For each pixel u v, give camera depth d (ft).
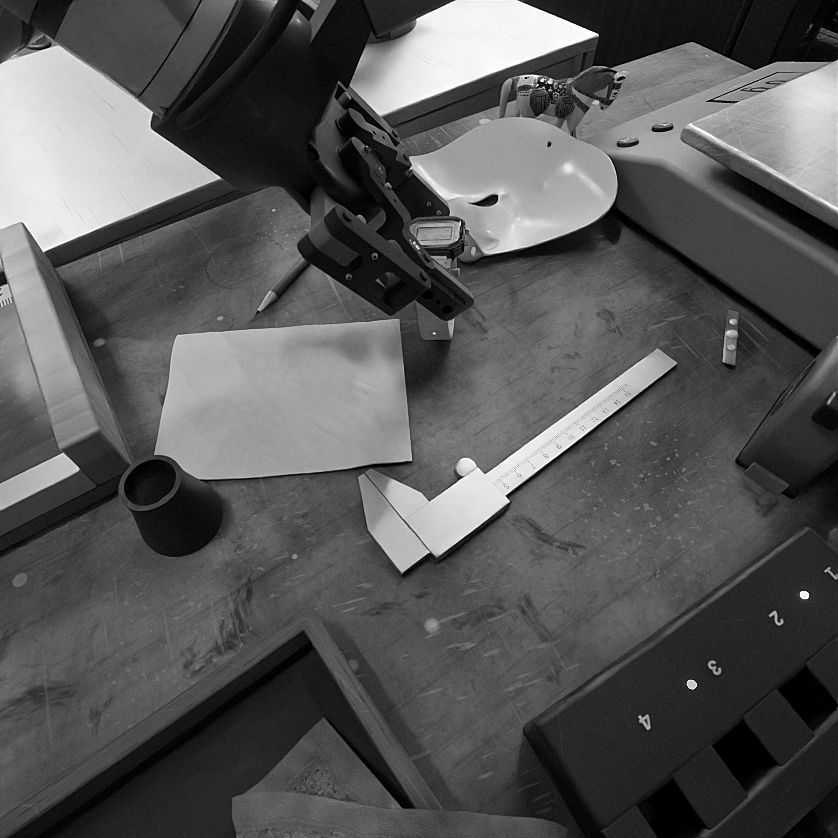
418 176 1.037
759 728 0.633
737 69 1.880
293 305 1.207
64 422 0.835
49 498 0.864
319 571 0.866
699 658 0.679
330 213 0.697
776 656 0.678
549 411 1.040
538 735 0.645
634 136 1.337
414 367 1.103
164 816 0.665
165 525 0.819
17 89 1.898
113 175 1.560
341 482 0.956
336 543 0.893
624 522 0.910
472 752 0.723
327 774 0.667
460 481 0.928
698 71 1.866
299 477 0.962
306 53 0.670
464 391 1.068
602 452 0.987
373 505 0.907
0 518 0.832
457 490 0.918
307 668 0.766
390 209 0.812
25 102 1.837
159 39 0.593
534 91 1.423
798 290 1.054
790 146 1.051
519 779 0.704
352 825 0.580
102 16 0.565
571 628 0.813
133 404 1.056
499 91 1.992
